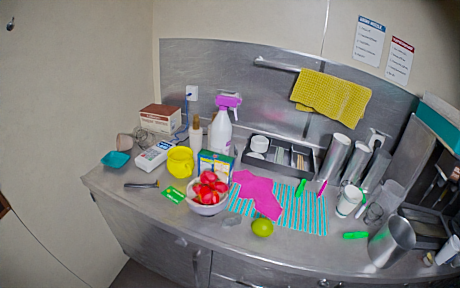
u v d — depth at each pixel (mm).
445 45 329
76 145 676
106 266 971
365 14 513
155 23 879
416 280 318
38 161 500
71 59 531
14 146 387
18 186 415
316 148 921
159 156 786
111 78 769
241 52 830
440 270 278
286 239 542
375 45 563
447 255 266
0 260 283
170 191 684
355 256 464
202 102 1044
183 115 1116
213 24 798
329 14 589
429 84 492
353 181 730
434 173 434
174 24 854
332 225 581
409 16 393
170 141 916
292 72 794
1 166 338
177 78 1018
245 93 932
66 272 642
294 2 620
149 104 1115
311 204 664
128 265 1177
